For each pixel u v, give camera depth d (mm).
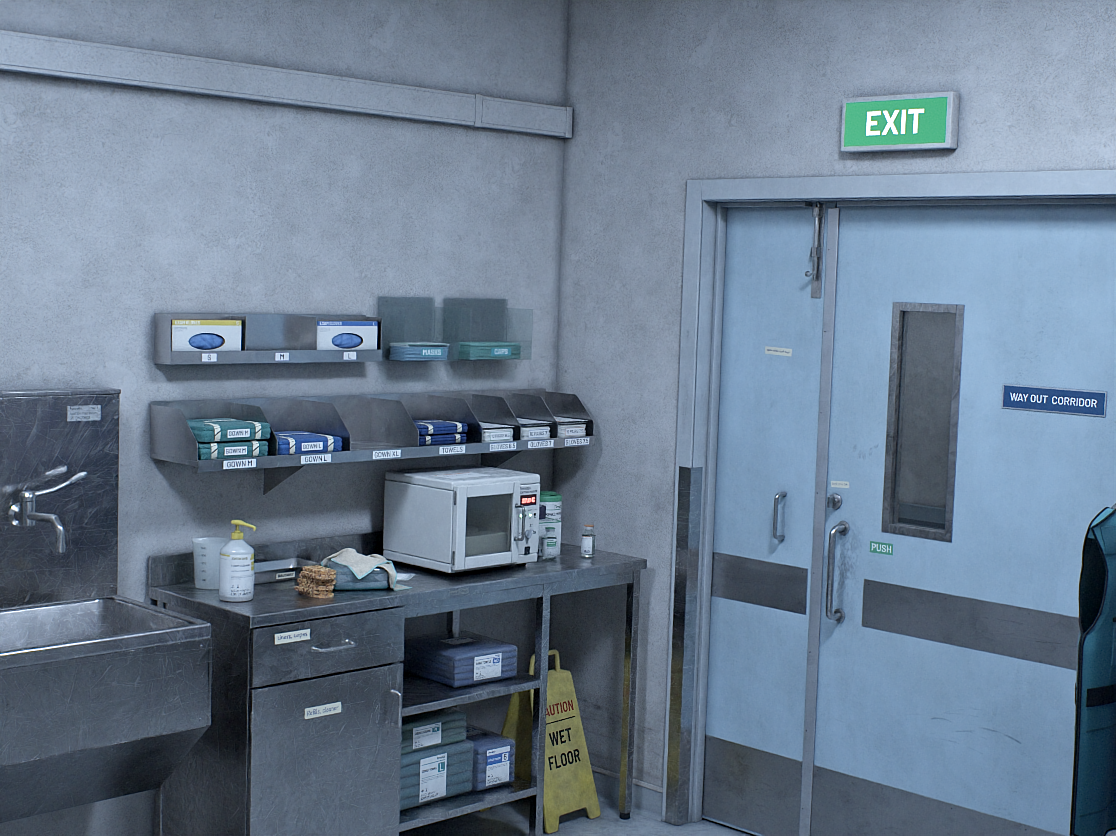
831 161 5069
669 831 5542
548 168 5834
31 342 4505
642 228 5626
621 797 5650
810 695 5317
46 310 4528
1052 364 4686
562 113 5792
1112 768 4108
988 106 4684
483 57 5575
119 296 4682
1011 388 4776
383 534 5325
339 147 5183
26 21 4419
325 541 5238
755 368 5437
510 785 5332
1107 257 4558
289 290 5093
